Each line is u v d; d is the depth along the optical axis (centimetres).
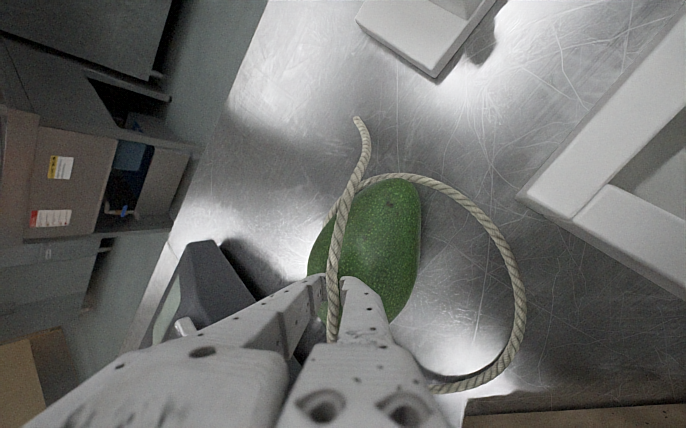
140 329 35.0
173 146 141.9
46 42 137.6
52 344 335.5
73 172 118.5
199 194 26.7
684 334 10.1
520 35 12.4
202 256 22.4
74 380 321.5
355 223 12.0
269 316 7.5
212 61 162.3
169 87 189.7
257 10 140.4
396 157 15.8
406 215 12.1
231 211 24.2
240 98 23.0
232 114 23.6
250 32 143.8
